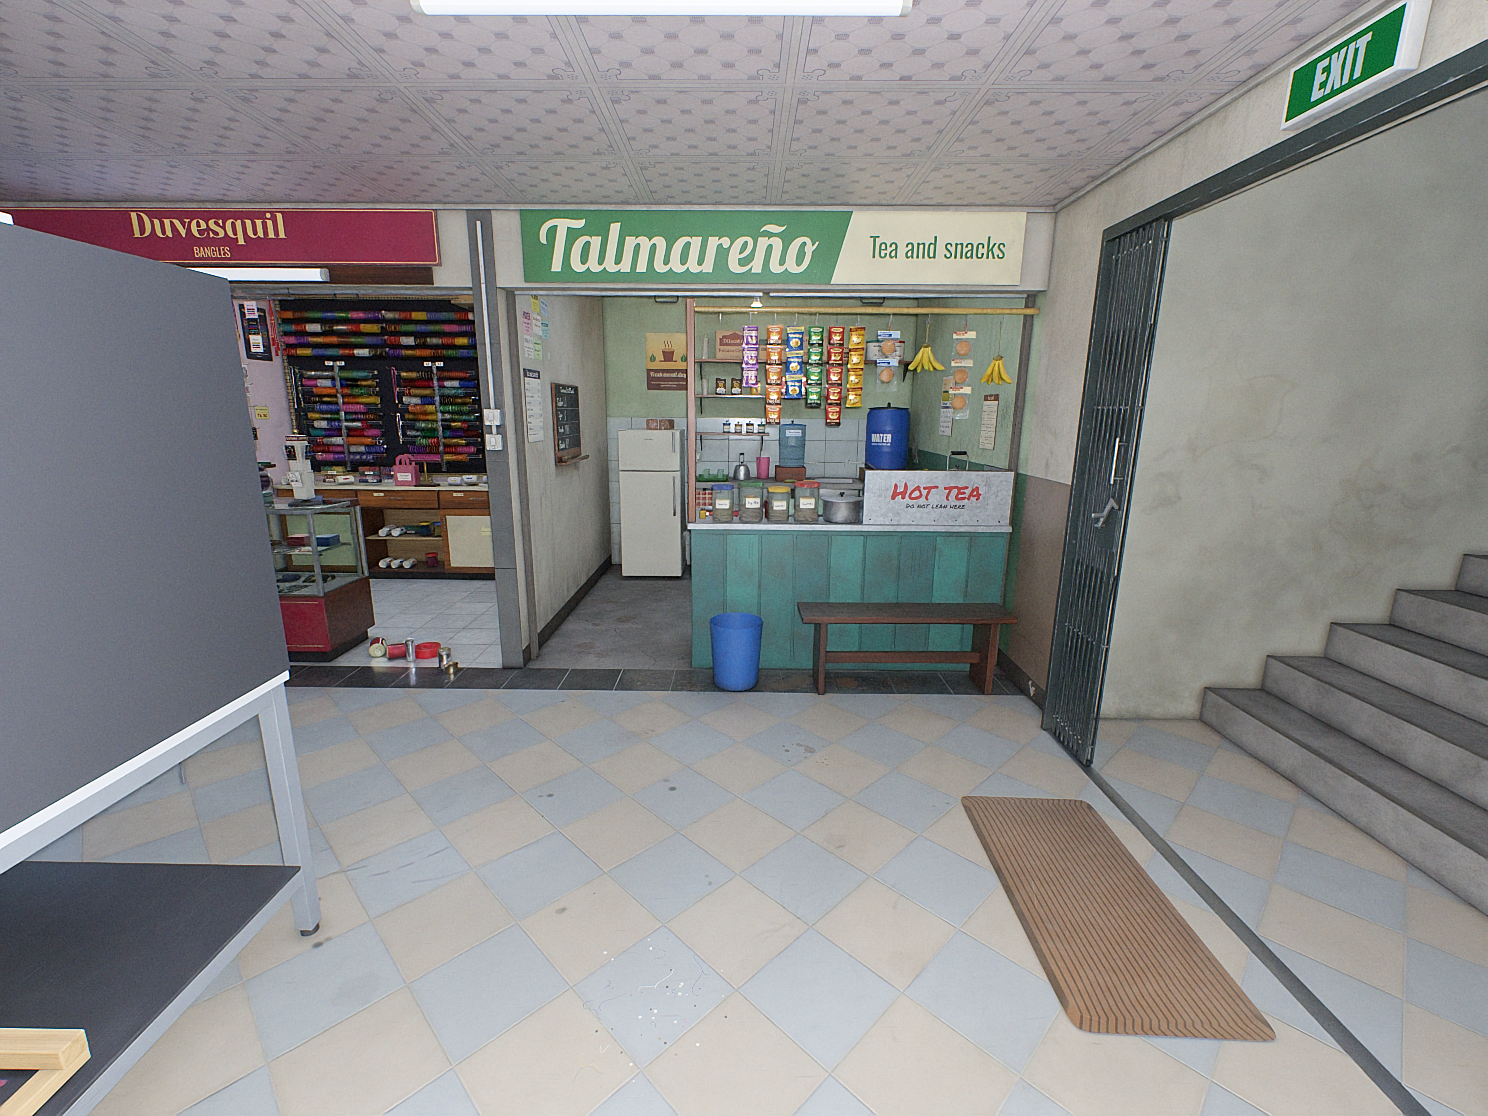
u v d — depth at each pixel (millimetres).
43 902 1668
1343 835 2346
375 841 2272
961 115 2209
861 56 1845
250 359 5247
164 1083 1457
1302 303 2780
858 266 3257
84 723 1195
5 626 1066
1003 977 1747
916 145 2462
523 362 3733
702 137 2405
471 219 3236
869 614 3400
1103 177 2740
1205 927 1922
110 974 1459
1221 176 1976
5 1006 1380
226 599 1519
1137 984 1719
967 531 3599
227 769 2713
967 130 2327
